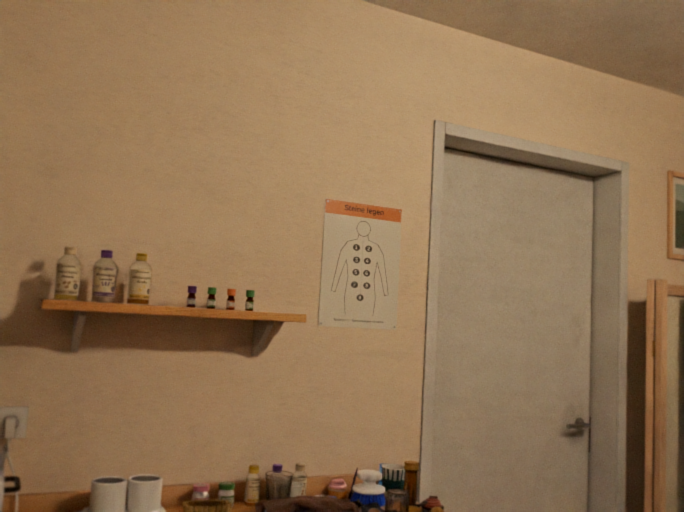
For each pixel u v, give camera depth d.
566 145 2.731
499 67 2.595
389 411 2.278
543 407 2.768
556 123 2.713
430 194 2.411
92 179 1.890
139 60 1.970
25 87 1.826
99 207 1.894
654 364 2.619
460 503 2.552
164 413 1.939
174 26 2.024
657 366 2.590
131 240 1.928
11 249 1.786
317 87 2.231
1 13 1.811
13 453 1.757
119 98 1.938
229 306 1.943
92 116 1.901
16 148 1.807
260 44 2.148
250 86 2.123
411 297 2.347
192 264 2.003
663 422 2.563
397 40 2.388
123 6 1.959
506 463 2.663
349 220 2.250
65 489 1.808
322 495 2.084
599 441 2.825
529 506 2.702
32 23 1.844
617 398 2.764
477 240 2.668
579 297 2.899
